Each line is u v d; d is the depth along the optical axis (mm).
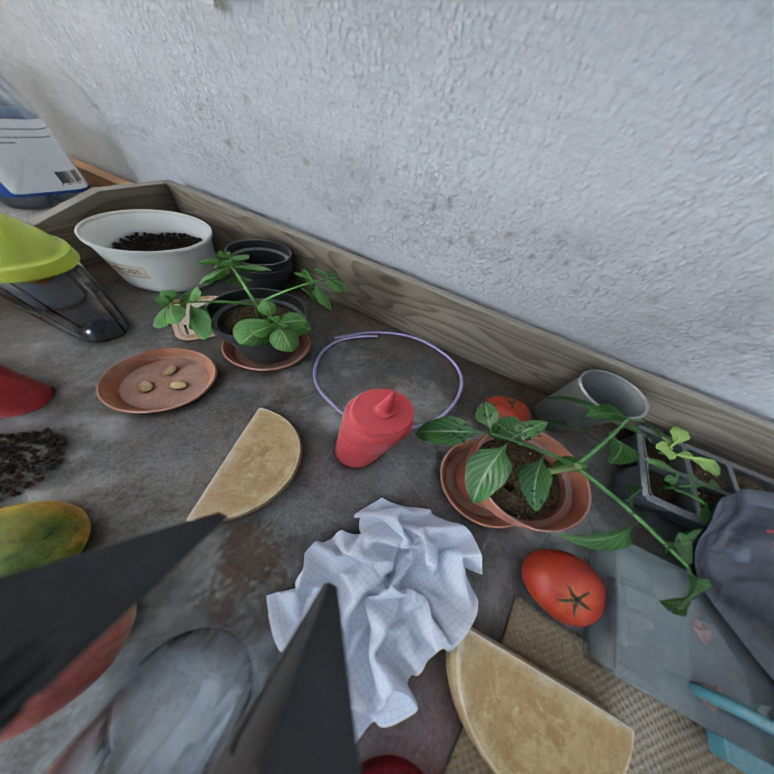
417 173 312
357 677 206
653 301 306
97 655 164
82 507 247
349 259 414
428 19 222
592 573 242
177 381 338
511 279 361
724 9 167
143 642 202
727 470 352
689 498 317
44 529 198
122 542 78
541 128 240
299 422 340
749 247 241
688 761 211
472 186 298
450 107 257
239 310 352
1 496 242
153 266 397
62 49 395
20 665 54
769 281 252
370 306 477
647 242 270
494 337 407
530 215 295
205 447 301
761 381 322
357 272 428
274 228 434
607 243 284
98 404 310
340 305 511
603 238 283
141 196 449
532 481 193
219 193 479
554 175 261
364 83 272
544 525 239
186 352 360
